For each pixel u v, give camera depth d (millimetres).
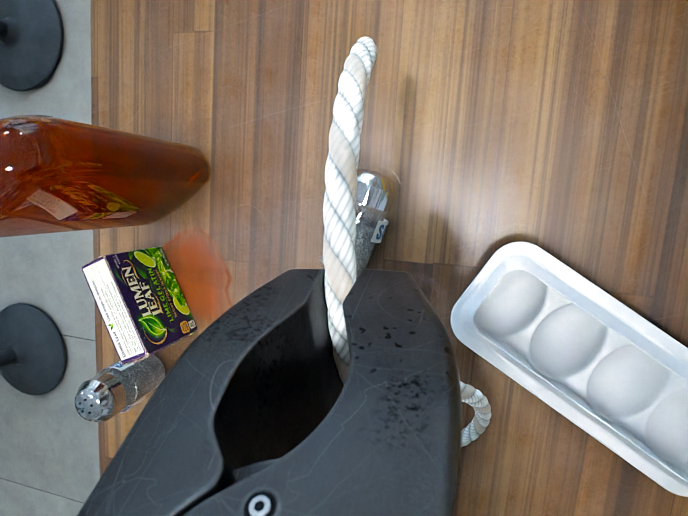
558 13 303
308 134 357
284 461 79
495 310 331
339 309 143
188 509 76
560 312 318
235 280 391
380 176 315
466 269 341
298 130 359
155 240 406
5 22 1212
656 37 290
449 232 340
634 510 333
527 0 306
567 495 345
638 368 311
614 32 296
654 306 312
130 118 396
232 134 374
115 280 336
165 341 360
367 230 319
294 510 72
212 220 389
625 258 313
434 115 332
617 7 293
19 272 1405
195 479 78
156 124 390
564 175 315
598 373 320
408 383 91
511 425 348
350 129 145
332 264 140
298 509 72
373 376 94
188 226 395
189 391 95
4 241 1404
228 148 376
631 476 331
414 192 343
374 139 345
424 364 96
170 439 86
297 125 359
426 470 75
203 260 396
